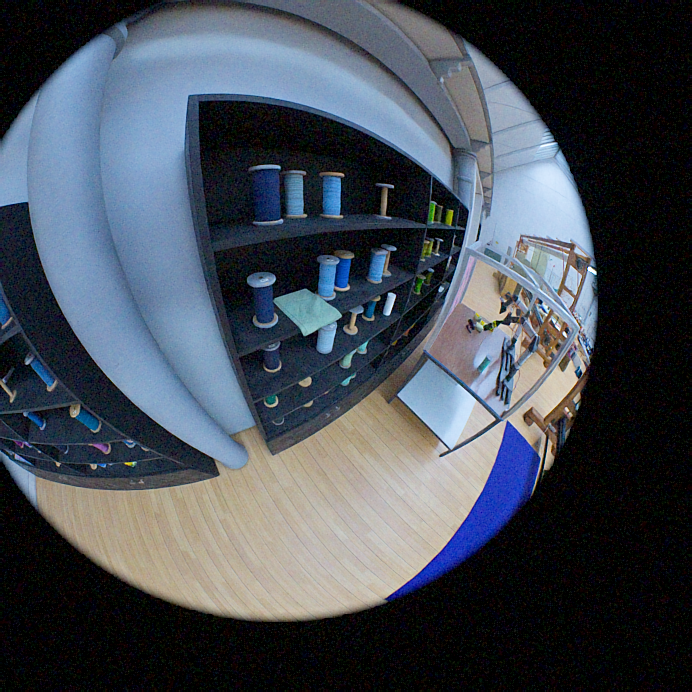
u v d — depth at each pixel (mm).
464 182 1217
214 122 255
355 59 326
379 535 406
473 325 1075
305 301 649
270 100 202
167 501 712
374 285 739
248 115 249
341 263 656
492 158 794
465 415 940
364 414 1515
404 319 1381
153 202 456
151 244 518
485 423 828
